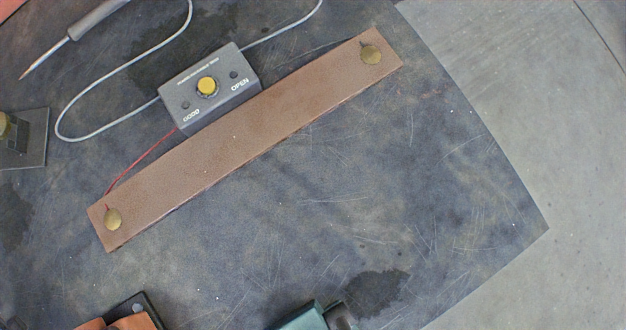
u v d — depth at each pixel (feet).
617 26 4.720
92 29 1.605
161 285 1.434
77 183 1.500
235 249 1.450
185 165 1.459
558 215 4.334
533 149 4.461
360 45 1.515
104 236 1.426
